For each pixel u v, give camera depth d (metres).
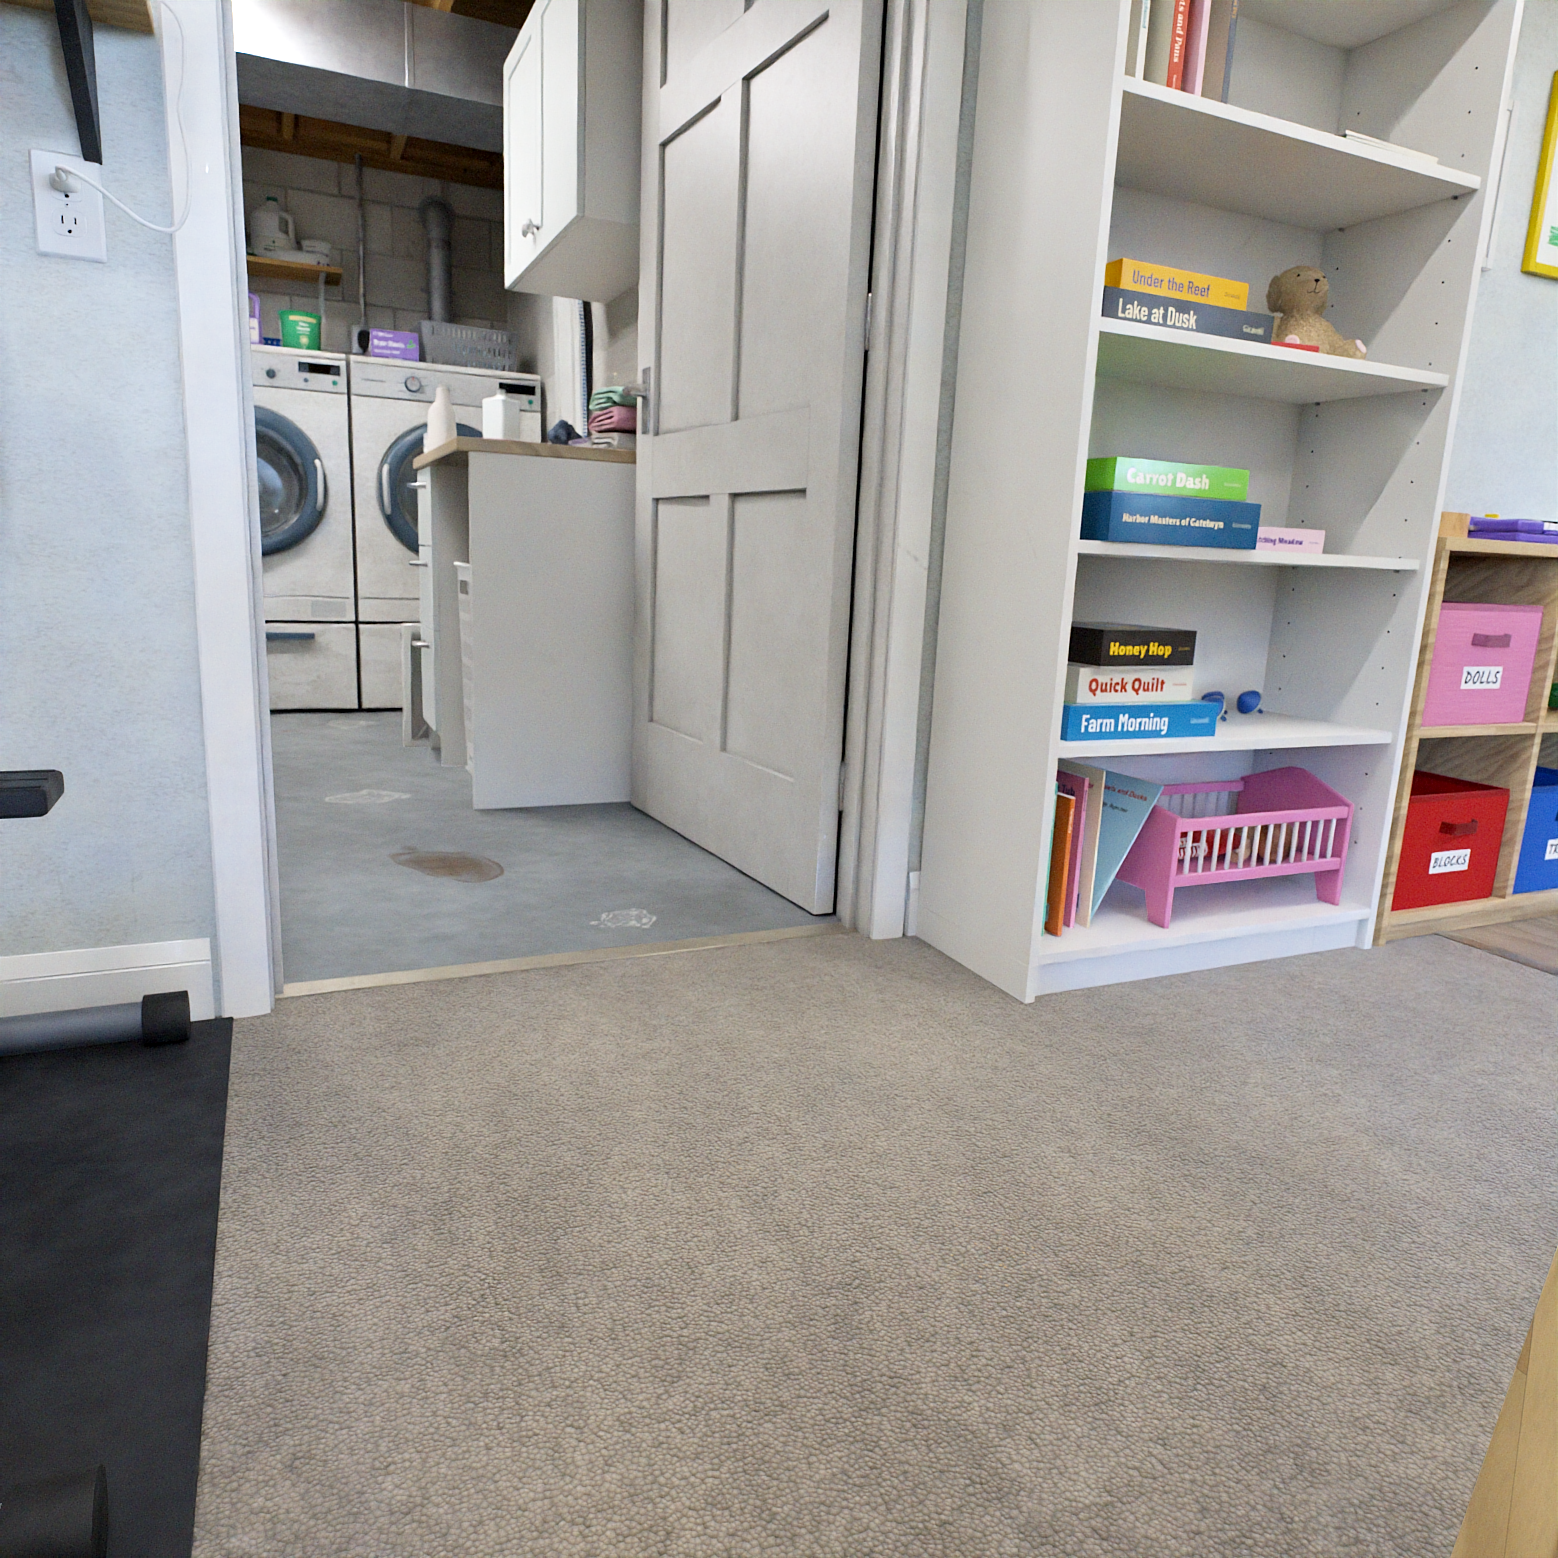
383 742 3.580
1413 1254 1.092
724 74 2.139
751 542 2.185
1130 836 1.820
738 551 2.238
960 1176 1.195
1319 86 1.927
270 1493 0.762
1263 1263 1.067
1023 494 1.621
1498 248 2.241
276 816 2.585
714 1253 1.045
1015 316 1.620
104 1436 0.797
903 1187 1.169
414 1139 1.220
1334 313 1.987
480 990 1.634
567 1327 0.937
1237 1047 1.553
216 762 1.429
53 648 1.343
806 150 1.915
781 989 1.688
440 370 4.044
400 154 4.454
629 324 3.256
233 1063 1.376
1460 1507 0.794
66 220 1.258
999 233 1.646
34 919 1.393
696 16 2.262
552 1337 0.924
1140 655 1.703
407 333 4.026
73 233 1.263
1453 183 1.721
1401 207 1.841
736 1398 0.867
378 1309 0.949
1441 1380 0.920
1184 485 1.629
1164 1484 0.803
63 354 1.288
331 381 3.897
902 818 1.895
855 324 1.822
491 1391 0.863
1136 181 1.774
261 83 3.242
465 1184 1.139
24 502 1.301
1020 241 1.601
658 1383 0.879
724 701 2.326
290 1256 1.013
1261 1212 1.152
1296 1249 1.091
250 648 1.424
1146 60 1.566
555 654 2.741
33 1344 0.883
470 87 3.287
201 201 1.300
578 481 2.678
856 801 1.924
